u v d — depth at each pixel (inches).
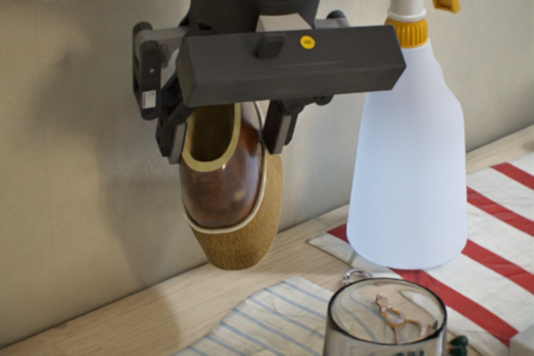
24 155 33.34
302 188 40.87
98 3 32.97
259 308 36.77
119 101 34.71
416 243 38.10
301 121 39.65
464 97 44.52
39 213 34.40
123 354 34.94
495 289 37.83
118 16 33.57
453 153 37.40
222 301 37.25
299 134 39.82
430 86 36.28
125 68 34.40
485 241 40.20
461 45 43.32
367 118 37.50
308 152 40.40
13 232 34.07
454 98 37.15
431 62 36.18
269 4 28.12
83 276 36.29
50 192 34.37
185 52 26.96
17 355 34.79
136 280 37.70
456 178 37.86
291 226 41.23
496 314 36.69
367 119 37.50
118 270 37.04
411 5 35.29
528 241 40.22
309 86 27.84
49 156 33.89
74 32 32.86
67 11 32.46
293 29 28.01
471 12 42.99
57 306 36.09
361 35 28.21
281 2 28.14
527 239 40.32
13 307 35.05
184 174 32.19
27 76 32.44
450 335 35.85
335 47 27.87
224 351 35.02
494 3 43.62
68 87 33.42
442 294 37.57
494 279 38.30
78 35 32.98
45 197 34.33
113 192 35.79
